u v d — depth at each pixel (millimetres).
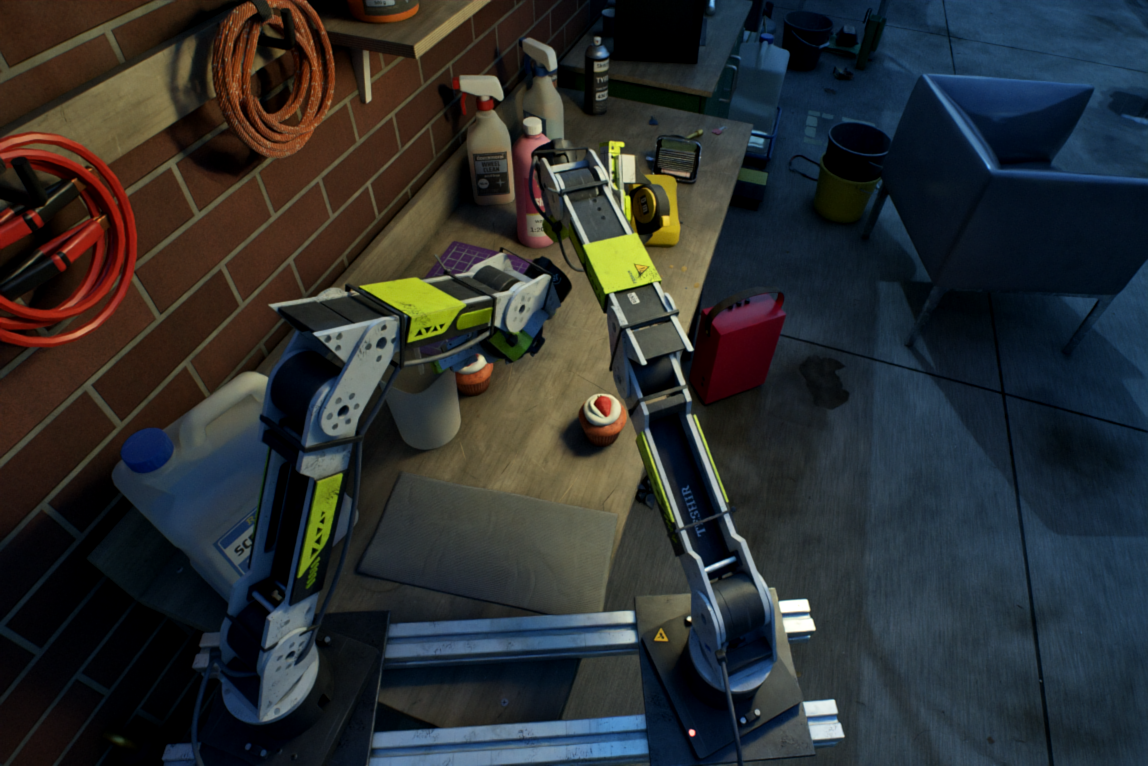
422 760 679
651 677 736
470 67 1379
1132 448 2117
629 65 1846
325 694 680
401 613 823
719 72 1836
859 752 1497
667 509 674
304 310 511
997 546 1862
